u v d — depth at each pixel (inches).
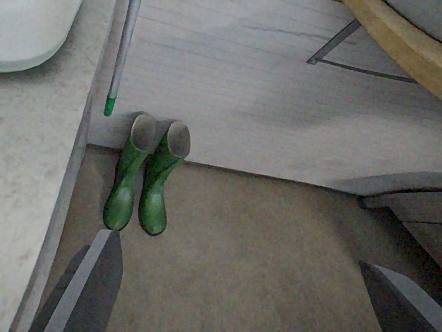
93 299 3.21
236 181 48.88
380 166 43.33
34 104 9.38
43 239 7.11
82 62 11.22
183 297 36.03
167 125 37.61
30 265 6.77
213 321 35.86
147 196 39.81
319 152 41.48
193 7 22.03
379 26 16.60
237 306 37.53
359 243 49.16
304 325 39.41
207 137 39.77
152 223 38.27
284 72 27.69
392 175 45.24
